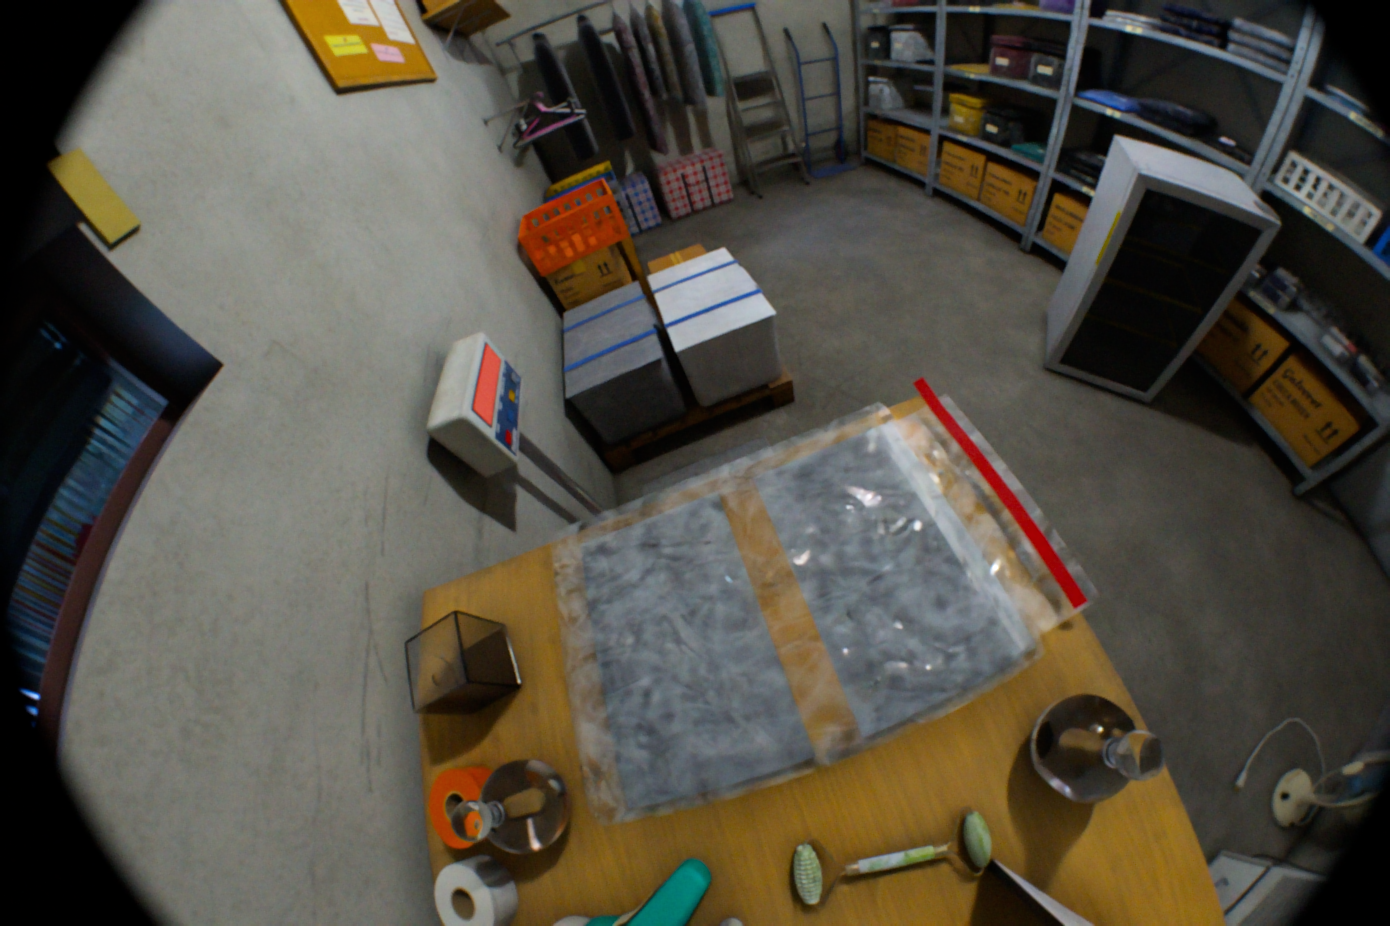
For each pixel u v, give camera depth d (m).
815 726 0.266
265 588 0.240
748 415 1.574
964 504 0.334
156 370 0.203
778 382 1.464
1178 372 1.187
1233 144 0.647
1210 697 0.620
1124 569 0.906
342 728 0.255
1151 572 0.870
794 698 0.282
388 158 0.605
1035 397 1.312
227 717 0.159
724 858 0.229
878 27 1.850
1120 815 0.168
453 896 0.203
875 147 2.623
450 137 0.946
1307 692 0.459
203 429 0.215
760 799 0.252
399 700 0.335
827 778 0.251
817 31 2.176
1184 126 0.745
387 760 0.281
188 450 0.197
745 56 2.251
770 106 2.385
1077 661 0.245
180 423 0.206
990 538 0.323
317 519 0.325
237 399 0.258
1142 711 0.688
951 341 1.559
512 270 1.210
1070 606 0.257
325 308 0.404
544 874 0.235
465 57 1.243
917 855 0.194
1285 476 0.809
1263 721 0.503
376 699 0.308
